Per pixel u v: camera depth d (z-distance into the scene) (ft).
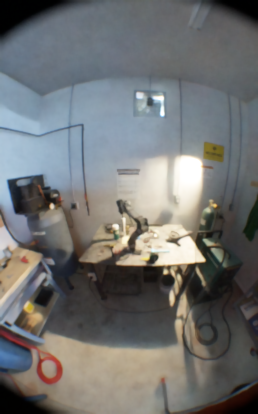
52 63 1.280
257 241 3.576
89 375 1.050
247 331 1.851
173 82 2.900
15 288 1.558
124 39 1.048
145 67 2.295
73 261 4.373
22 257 2.394
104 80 2.827
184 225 5.367
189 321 3.022
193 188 4.683
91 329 2.665
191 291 3.926
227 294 3.816
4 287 1.309
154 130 3.804
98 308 3.594
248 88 1.952
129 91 3.118
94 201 4.871
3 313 0.934
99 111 3.427
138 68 2.353
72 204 4.729
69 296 3.859
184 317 3.226
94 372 1.184
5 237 2.400
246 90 2.113
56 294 3.313
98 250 3.420
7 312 1.031
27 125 2.711
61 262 3.799
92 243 3.750
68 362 1.267
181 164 4.309
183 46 1.169
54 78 2.003
